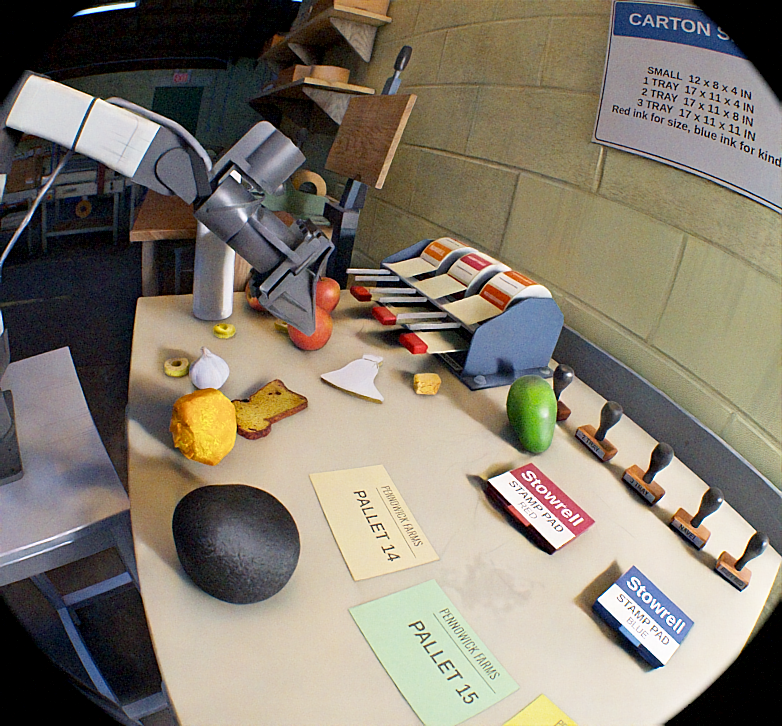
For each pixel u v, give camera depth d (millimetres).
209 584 245
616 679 225
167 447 392
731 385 474
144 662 737
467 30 882
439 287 720
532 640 271
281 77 1583
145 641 802
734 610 268
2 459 327
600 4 525
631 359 646
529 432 493
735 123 385
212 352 572
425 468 453
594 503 436
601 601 293
